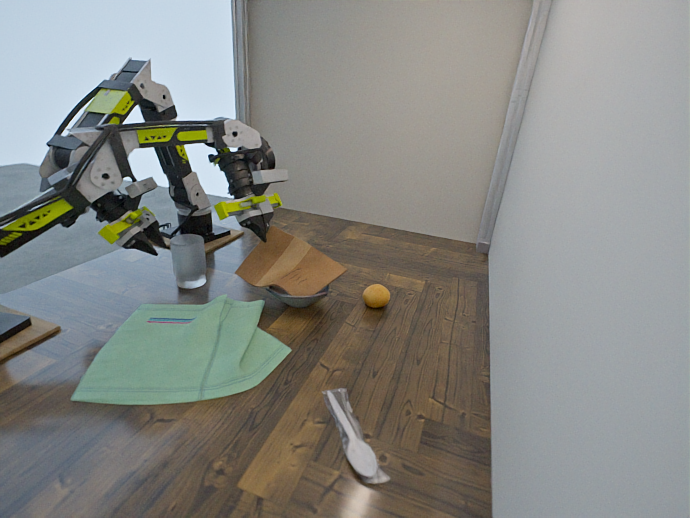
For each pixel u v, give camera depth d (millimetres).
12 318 642
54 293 767
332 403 548
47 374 561
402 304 835
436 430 521
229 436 486
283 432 499
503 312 641
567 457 252
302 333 706
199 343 647
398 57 1119
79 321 687
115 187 645
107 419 496
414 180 1236
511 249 705
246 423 507
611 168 285
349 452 471
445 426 529
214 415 515
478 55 1047
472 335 744
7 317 644
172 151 912
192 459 453
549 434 295
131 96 765
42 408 504
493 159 1131
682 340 160
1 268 2315
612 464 194
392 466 465
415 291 897
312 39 1184
